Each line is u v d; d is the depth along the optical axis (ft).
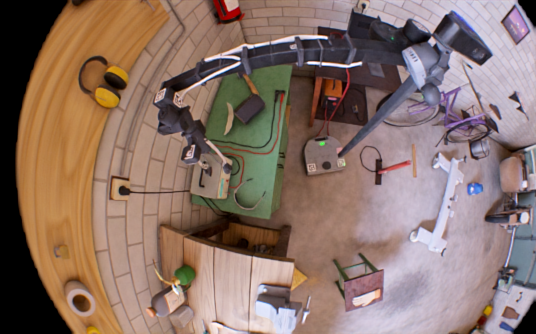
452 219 4.174
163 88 0.902
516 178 2.050
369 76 2.631
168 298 1.148
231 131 2.928
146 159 1.572
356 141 2.921
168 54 1.451
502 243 3.162
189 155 1.187
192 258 1.682
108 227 0.859
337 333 3.525
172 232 1.755
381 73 2.629
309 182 4.719
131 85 1.067
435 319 3.011
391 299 3.729
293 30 3.445
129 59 0.859
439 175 4.576
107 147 0.907
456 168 3.952
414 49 0.565
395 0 1.759
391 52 0.876
